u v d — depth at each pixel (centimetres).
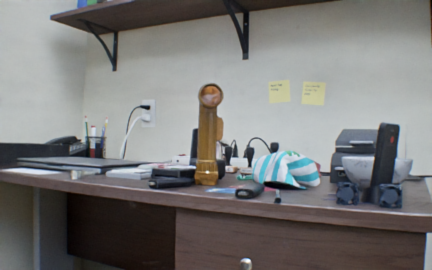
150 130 157.7
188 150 148.9
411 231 48.8
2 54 138.8
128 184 75.6
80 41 173.7
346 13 122.6
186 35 151.1
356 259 53.7
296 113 129.5
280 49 132.9
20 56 145.9
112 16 145.9
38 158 110.4
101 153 142.3
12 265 142.3
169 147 153.1
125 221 140.6
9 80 141.9
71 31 168.7
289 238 58.5
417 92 112.0
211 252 64.7
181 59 151.8
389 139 58.2
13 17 142.3
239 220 62.5
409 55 113.3
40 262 143.3
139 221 137.5
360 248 53.5
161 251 132.6
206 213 65.4
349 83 121.7
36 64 152.8
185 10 138.4
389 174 59.9
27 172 90.9
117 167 99.9
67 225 155.3
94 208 148.1
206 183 77.8
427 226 47.7
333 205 55.5
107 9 137.8
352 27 121.6
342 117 122.4
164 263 131.9
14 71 143.8
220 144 119.1
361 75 120.0
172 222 130.8
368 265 52.9
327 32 125.4
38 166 103.2
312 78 127.4
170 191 67.3
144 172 88.8
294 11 130.9
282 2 127.6
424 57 111.3
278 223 59.4
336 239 55.2
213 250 64.5
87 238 149.6
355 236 53.9
